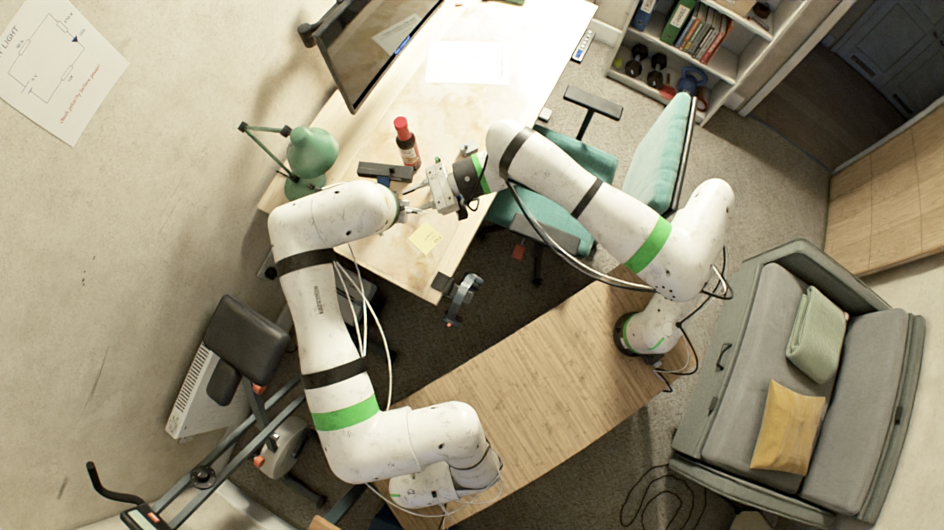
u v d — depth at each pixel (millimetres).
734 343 1489
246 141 1019
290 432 1402
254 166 1106
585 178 717
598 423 1174
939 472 606
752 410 1284
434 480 913
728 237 1906
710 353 1651
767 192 1972
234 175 1038
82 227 601
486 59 1295
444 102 1252
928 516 545
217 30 717
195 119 800
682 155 934
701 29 1511
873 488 877
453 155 1204
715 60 1690
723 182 713
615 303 1264
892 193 1347
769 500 1081
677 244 667
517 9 1363
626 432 1688
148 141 694
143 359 928
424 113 1242
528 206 1421
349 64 873
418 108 1248
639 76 2061
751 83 1845
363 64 927
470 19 1348
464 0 1378
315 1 958
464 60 1294
